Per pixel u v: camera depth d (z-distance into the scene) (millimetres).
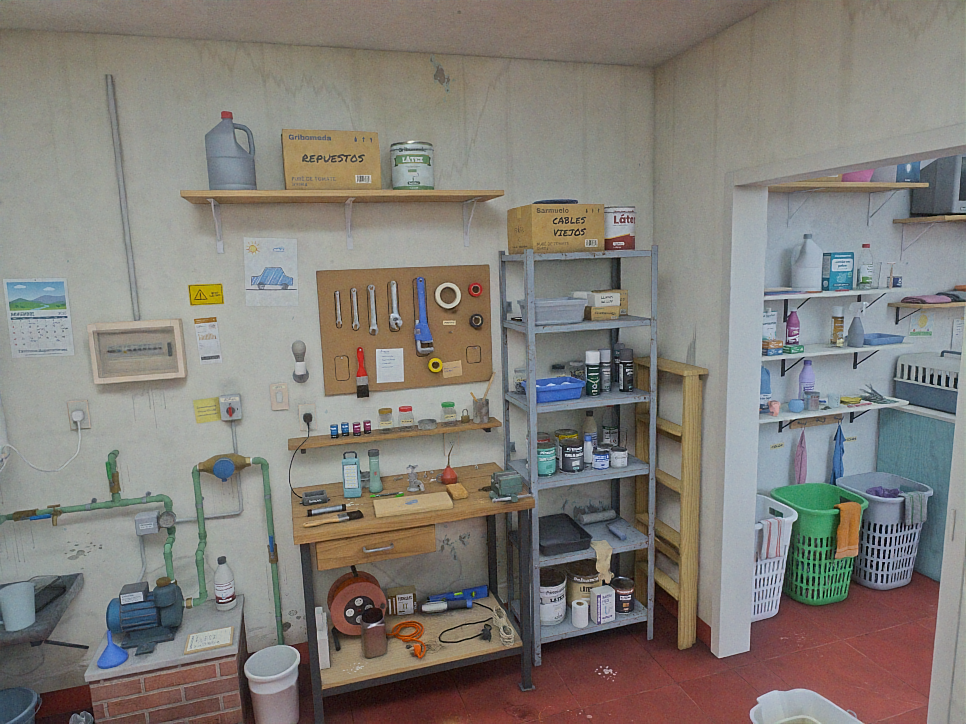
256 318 2615
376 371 2774
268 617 2810
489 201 2833
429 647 2617
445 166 2754
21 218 2324
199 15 2180
